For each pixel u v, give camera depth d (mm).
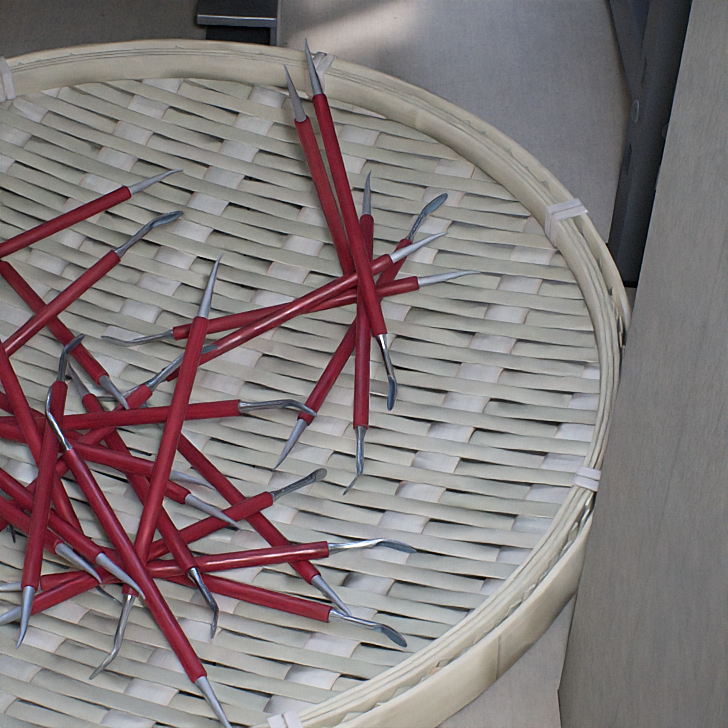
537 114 1054
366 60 1088
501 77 1082
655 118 869
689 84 529
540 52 1106
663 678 533
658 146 879
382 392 826
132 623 747
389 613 759
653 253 573
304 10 1128
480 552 744
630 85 919
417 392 823
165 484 728
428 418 809
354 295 847
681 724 506
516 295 848
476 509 764
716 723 465
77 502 794
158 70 947
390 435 807
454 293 860
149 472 736
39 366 854
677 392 529
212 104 951
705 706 478
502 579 728
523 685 734
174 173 928
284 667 711
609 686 620
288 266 888
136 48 951
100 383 783
